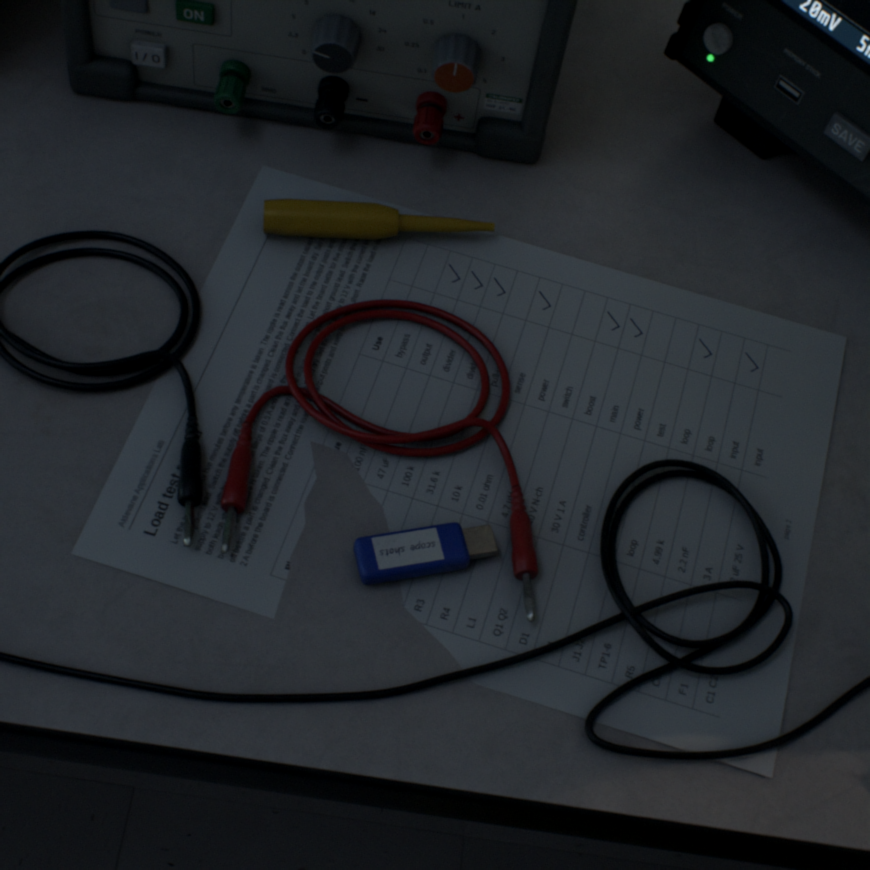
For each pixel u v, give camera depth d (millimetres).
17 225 653
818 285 680
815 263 687
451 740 544
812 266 686
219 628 559
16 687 538
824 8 639
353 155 695
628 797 539
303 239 664
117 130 689
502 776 538
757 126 709
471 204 686
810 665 575
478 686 556
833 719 563
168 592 565
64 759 550
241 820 1338
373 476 601
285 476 597
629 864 1352
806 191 712
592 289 665
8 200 660
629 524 601
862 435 637
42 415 601
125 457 594
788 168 719
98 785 1343
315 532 585
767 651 568
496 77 667
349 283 653
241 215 668
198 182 677
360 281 655
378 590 574
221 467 596
